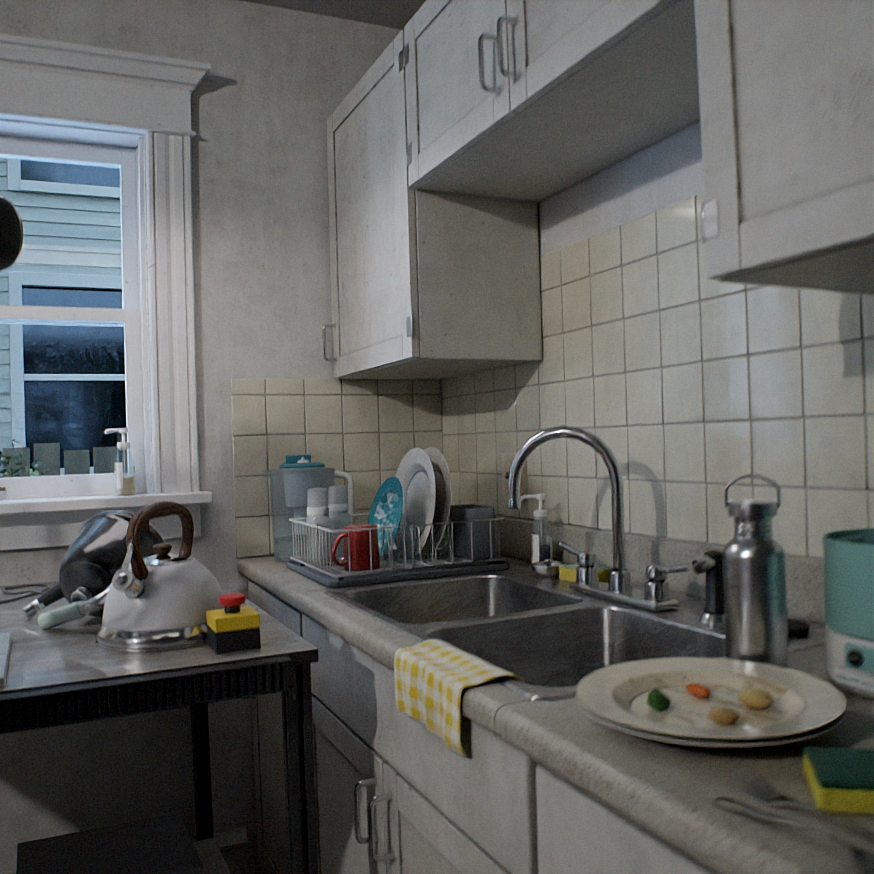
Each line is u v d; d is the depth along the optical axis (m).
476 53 1.518
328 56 2.346
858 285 1.053
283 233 2.283
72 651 1.236
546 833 0.851
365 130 2.057
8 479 2.019
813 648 1.110
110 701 1.064
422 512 1.964
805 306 1.270
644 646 1.351
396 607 1.717
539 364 1.977
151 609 1.238
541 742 0.831
